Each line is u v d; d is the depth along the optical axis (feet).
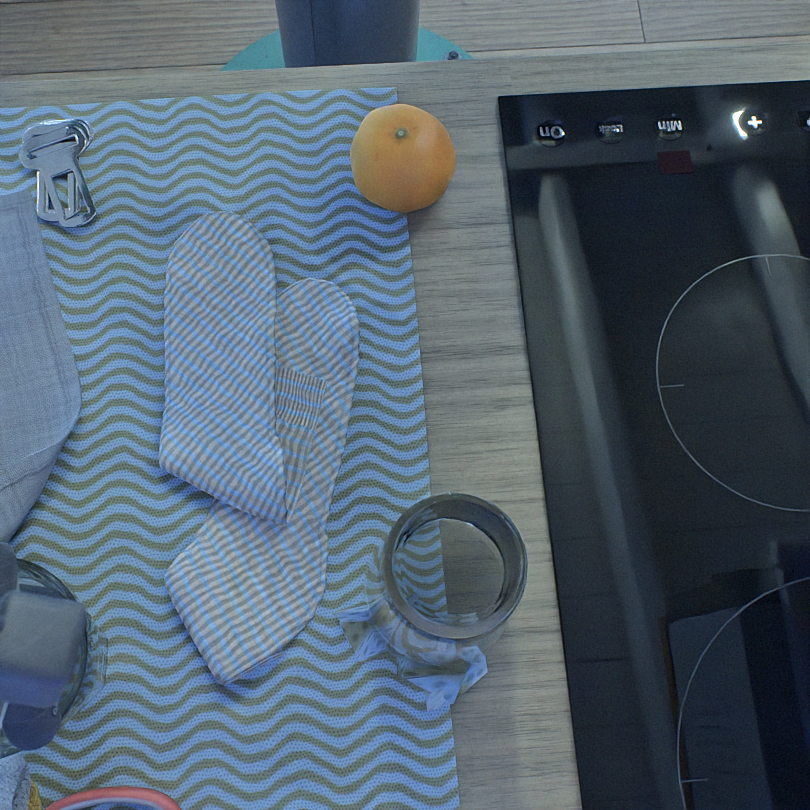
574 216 1.929
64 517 1.747
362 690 1.682
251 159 1.953
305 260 1.897
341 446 1.783
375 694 1.681
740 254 1.918
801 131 1.997
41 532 1.739
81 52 5.396
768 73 2.049
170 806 1.587
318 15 3.573
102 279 1.874
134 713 1.660
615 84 2.030
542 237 1.914
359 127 1.842
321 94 1.999
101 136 1.956
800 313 1.887
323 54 3.788
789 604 1.734
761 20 5.592
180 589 1.666
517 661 1.707
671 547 1.755
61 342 1.831
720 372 1.849
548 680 1.699
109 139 1.955
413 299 1.882
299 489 1.754
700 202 1.946
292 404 1.788
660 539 1.759
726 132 1.991
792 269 1.912
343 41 3.690
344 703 1.675
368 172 1.802
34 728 1.102
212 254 1.880
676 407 1.828
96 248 1.891
